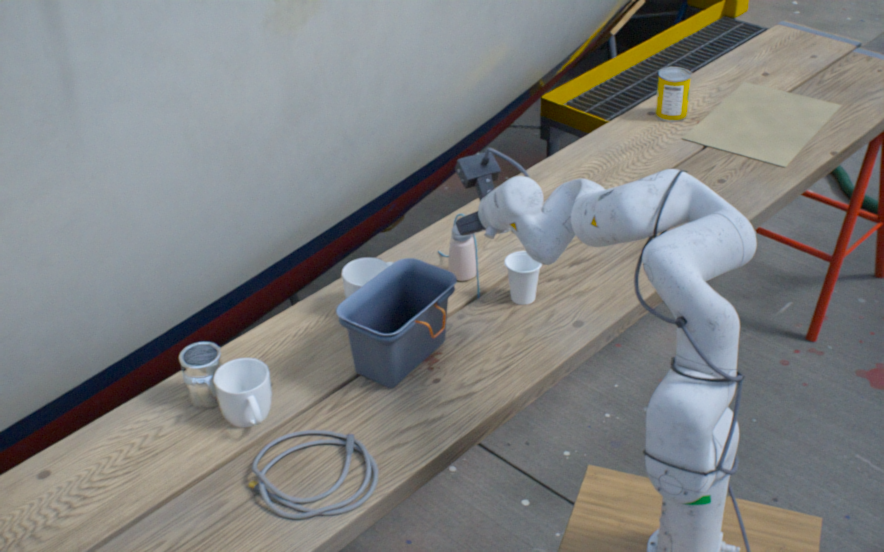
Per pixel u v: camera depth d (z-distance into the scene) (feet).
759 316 10.272
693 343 5.028
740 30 15.808
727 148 8.585
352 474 5.840
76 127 6.198
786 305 10.397
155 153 6.747
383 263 6.988
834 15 16.074
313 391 6.399
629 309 6.948
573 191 6.145
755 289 10.622
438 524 8.308
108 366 7.707
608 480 6.505
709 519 5.657
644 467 8.725
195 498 5.735
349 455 5.909
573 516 6.284
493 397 6.305
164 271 7.432
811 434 8.968
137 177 6.726
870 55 9.923
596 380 9.603
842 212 11.699
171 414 6.276
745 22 15.999
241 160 7.418
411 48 8.387
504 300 7.067
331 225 9.090
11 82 5.769
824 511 8.289
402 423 6.152
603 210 5.428
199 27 6.590
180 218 7.236
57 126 6.099
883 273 10.664
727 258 5.117
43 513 5.683
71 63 6.002
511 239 7.648
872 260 10.956
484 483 8.639
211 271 7.923
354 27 7.707
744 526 6.182
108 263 6.923
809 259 11.005
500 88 10.218
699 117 9.051
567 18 10.677
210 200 7.385
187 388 6.264
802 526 6.168
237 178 7.487
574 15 10.823
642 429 9.081
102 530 5.575
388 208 10.114
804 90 9.394
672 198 5.345
